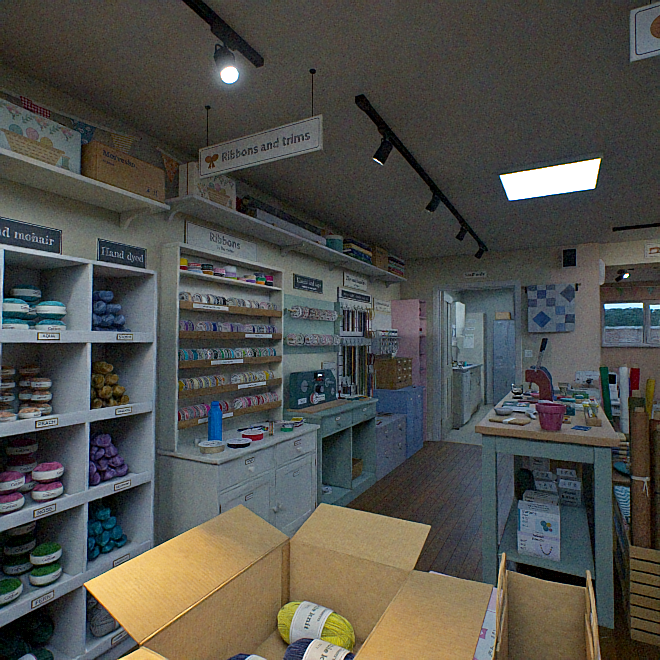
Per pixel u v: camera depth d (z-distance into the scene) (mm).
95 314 1831
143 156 2366
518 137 2411
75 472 1718
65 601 1727
